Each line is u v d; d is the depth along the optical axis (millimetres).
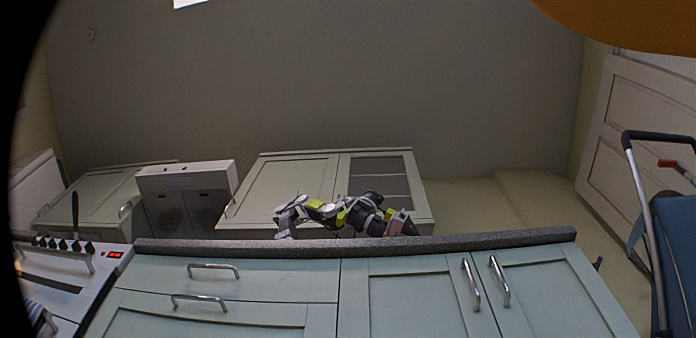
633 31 255
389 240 807
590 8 285
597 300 636
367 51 2004
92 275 610
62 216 1326
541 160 2437
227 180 1527
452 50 2034
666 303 657
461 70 2098
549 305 651
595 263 783
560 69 2118
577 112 2256
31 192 1242
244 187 1649
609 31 288
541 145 2380
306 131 2210
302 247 779
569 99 2224
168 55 1848
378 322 632
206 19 1782
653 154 1371
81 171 2128
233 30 1846
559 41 2023
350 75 2066
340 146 2279
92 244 696
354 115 2189
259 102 2088
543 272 743
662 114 1287
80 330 497
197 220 1618
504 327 601
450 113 2229
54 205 1443
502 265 762
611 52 1722
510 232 830
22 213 1140
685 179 1141
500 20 1952
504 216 2013
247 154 2245
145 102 1971
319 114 2165
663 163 836
